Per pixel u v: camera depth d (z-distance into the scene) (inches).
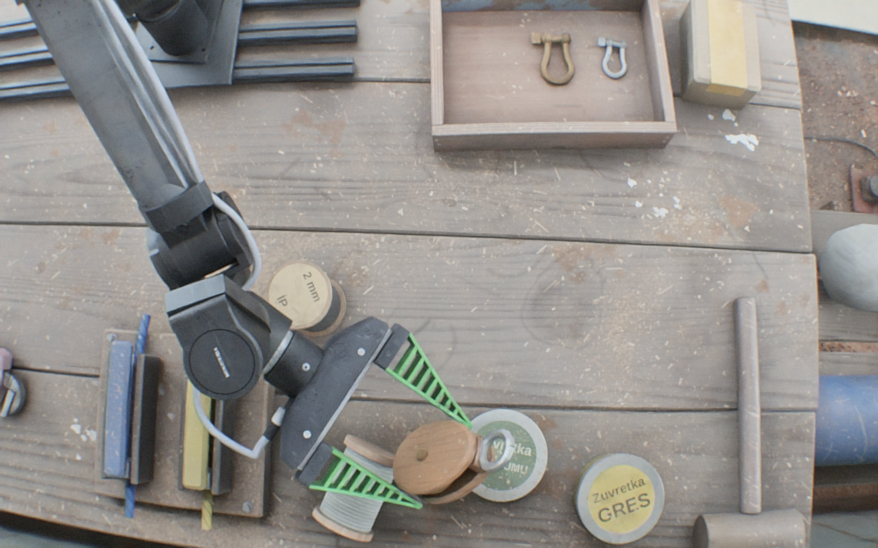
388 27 30.96
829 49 66.39
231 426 26.49
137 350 26.94
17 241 29.79
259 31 30.34
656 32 28.49
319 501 27.49
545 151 29.74
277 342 21.37
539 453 25.93
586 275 28.77
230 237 20.19
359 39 30.90
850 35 66.67
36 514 27.56
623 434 27.62
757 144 29.57
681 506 27.03
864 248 40.45
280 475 27.71
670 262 28.76
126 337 27.65
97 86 16.73
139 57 16.37
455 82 30.01
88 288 29.28
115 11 15.49
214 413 26.48
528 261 28.93
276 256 29.27
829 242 43.14
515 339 28.40
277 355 21.67
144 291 29.18
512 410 27.96
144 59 16.46
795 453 27.20
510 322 28.53
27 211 30.05
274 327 21.49
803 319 28.16
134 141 17.96
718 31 28.00
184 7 27.14
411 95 30.35
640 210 29.19
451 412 23.97
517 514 27.20
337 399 22.34
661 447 27.48
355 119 30.23
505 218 29.28
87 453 28.02
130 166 18.34
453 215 29.36
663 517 26.98
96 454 26.83
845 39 66.59
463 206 29.42
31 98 30.73
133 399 26.57
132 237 29.62
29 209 30.06
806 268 28.54
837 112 65.13
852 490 57.96
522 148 29.56
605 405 27.84
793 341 28.01
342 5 30.91
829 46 66.46
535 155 29.72
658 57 28.28
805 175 29.27
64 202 30.05
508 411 26.24
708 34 28.01
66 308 29.15
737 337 27.49
